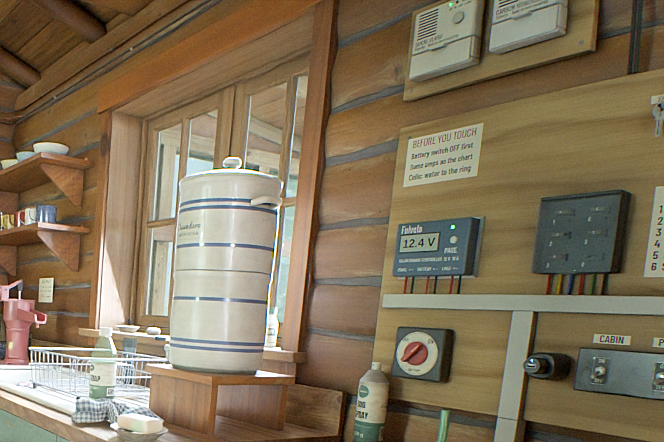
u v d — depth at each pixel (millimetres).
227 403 1586
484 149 1136
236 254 1341
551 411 1044
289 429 1466
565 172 1021
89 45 2645
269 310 1708
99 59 2417
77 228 2456
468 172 1162
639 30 915
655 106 897
